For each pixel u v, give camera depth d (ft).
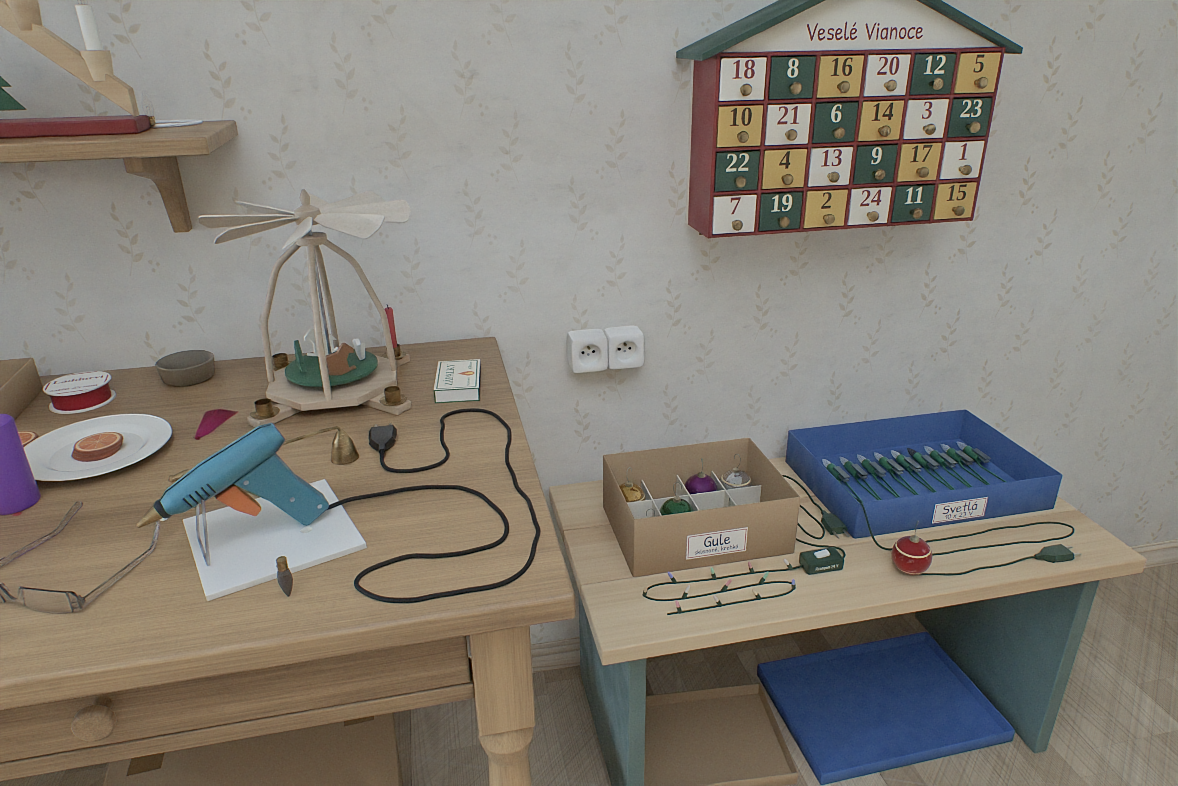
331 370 3.600
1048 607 4.610
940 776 4.722
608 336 4.527
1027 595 4.771
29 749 2.410
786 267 4.716
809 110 3.966
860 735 4.987
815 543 4.358
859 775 4.719
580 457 4.939
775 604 3.905
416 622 2.333
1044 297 5.217
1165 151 4.964
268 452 2.534
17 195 3.696
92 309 3.969
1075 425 5.740
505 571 2.527
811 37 3.862
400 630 2.330
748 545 4.183
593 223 4.351
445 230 4.191
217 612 2.364
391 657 2.566
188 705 2.470
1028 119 4.669
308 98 3.796
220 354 4.197
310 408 3.509
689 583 4.058
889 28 3.928
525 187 4.191
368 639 2.318
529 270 4.379
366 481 3.037
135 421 3.427
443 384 3.688
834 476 4.926
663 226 4.445
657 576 4.112
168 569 2.555
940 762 4.811
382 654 2.553
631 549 4.065
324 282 3.785
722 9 4.044
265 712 2.546
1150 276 5.338
